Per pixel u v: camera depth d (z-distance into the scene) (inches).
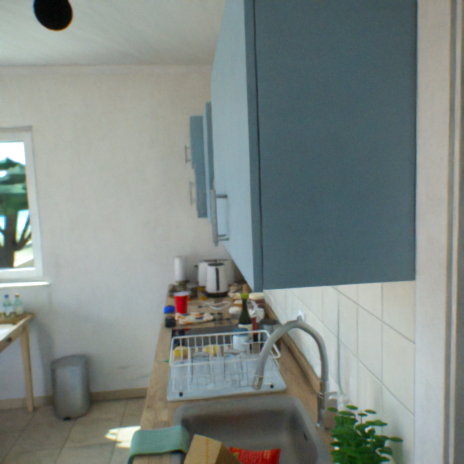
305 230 32.32
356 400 47.75
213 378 64.90
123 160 129.07
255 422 59.87
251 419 59.81
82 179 128.31
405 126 32.36
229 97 42.59
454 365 29.27
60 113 125.67
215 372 67.20
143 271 133.23
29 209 130.47
